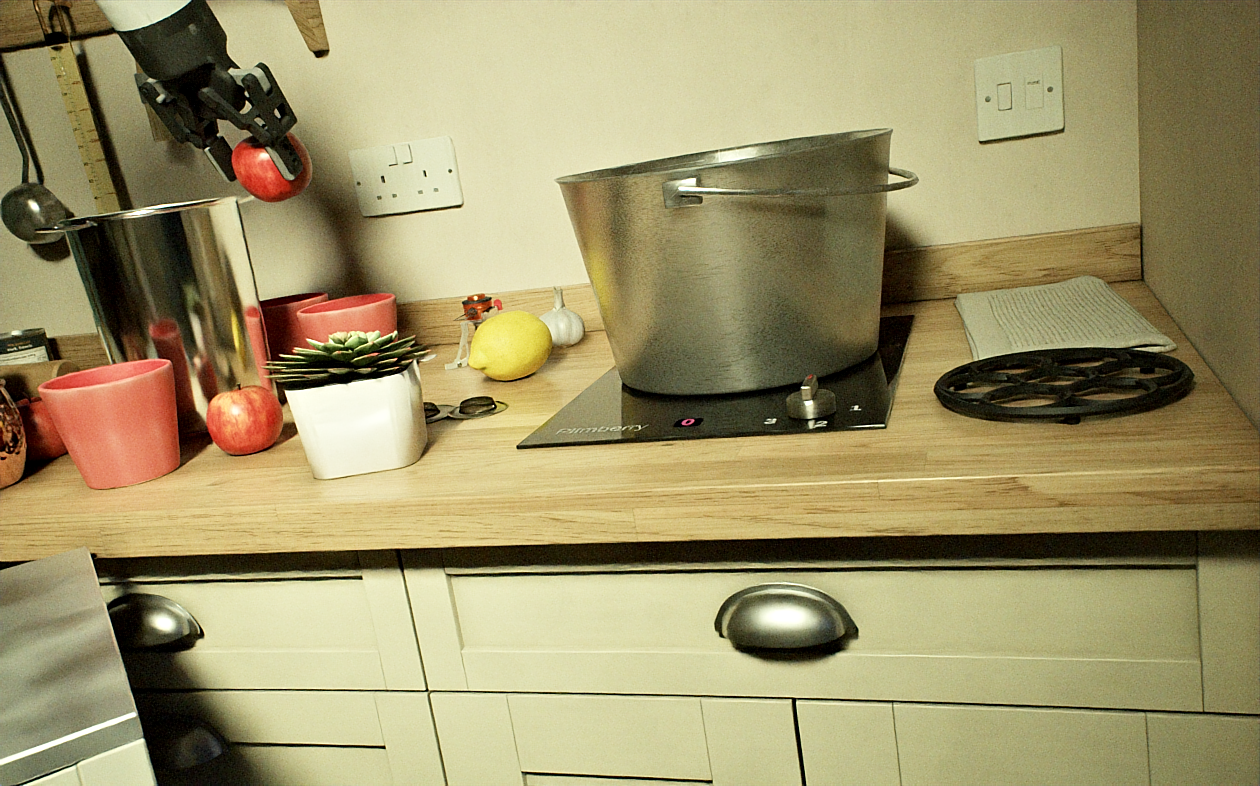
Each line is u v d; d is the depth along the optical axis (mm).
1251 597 707
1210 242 823
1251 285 702
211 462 1023
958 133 1223
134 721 609
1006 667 767
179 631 962
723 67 1276
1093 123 1183
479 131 1383
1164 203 1025
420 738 934
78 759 598
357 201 1460
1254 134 673
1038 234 1216
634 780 893
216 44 939
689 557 814
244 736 991
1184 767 750
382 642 918
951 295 1254
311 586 933
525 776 922
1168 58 965
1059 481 681
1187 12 869
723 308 929
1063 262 1211
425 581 888
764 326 934
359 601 923
